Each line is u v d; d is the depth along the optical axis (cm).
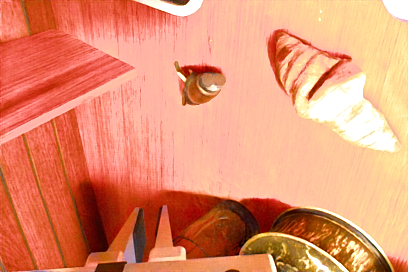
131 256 24.6
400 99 47.8
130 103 77.2
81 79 69.3
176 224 84.7
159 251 21.7
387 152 49.5
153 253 21.6
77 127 91.8
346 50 49.1
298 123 57.3
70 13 76.6
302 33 51.5
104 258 21.5
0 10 74.5
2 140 59.5
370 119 47.8
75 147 93.3
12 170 86.5
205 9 58.5
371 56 47.7
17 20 76.8
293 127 58.1
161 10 63.4
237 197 70.7
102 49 75.4
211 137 68.4
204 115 67.2
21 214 91.0
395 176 52.1
